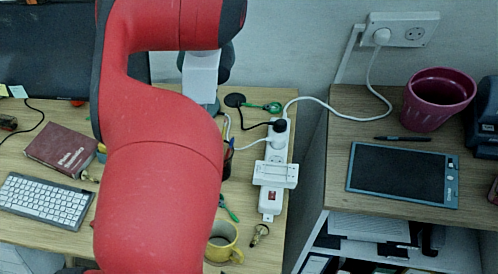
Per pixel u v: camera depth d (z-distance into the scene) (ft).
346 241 4.459
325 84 4.429
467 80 3.537
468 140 3.593
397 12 3.621
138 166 1.180
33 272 5.512
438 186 3.512
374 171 3.710
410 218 3.491
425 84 3.760
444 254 4.173
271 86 4.650
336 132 4.021
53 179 4.537
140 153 1.199
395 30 3.660
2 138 5.036
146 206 1.120
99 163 4.501
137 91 1.368
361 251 4.372
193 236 1.126
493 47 3.641
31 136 4.940
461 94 3.594
